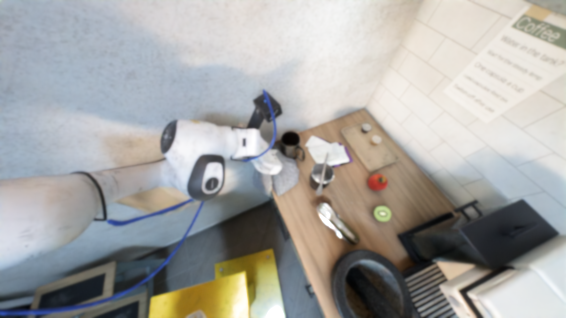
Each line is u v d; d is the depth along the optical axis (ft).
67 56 0.938
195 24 1.054
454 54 1.543
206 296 1.934
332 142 2.493
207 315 1.854
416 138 2.175
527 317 0.874
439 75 1.705
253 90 1.631
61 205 0.702
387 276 1.445
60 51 0.912
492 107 1.443
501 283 0.961
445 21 1.517
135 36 0.986
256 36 1.255
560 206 1.306
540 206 1.402
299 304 3.908
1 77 0.900
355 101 2.555
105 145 1.457
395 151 2.402
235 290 1.956
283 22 1.254
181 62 1.190
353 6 1.374
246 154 1.306
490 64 1.363
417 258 1.660
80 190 0.794
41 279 3.015
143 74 1.154
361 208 2.033
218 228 4.723
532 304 0.899
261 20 1.185
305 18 1.296
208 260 4.358
